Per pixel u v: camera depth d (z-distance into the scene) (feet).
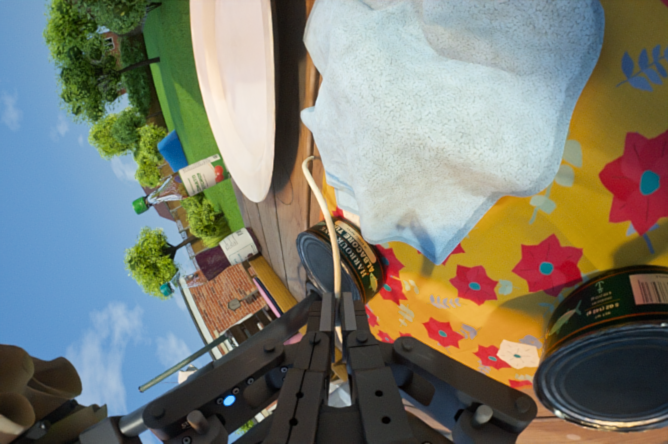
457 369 0.186
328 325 0.295
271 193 0.941
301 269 1.136
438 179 0.252
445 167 0.221
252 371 0.199
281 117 0.580
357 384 0.172
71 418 0.423
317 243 0.541
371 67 0.182
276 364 0.226
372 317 0.741
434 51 0.185
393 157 0.235
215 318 14.031
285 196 0.827
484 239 0.292
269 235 1.339
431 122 0.181
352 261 0.476
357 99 0.210
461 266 0.349
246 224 1.842
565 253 0.188
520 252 0.247
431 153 0.206
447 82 0.173
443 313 0.438
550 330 0.193
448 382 0.171
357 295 0.505
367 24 0.175
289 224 0.941
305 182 0.653
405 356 0.220
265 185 0.689
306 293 1.374
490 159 0.174
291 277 1.425
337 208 0.577
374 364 0.213
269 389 0.232
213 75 0.753
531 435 0.308
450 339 0.455
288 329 0.989
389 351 0.250
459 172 0.218
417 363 0.206
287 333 0.983
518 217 0.233
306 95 0.453
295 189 0.729
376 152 0.235
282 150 0.669
